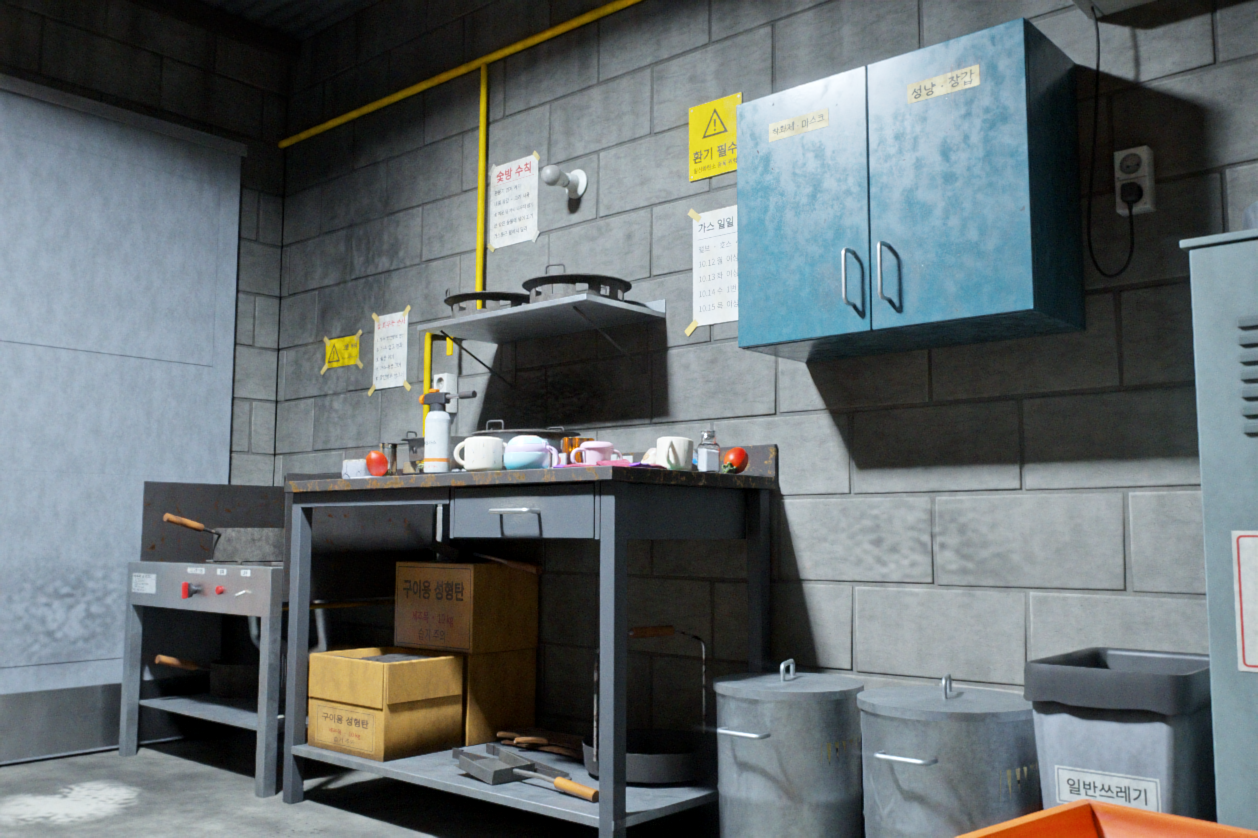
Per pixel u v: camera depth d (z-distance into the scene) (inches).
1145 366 84.16
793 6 108.38
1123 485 84.56
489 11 139.04
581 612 120.62
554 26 128.94
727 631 107.65
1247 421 63.21
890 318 86.57
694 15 116.69
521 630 121.39
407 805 114.17
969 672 91.40
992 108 82.38
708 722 108.31
